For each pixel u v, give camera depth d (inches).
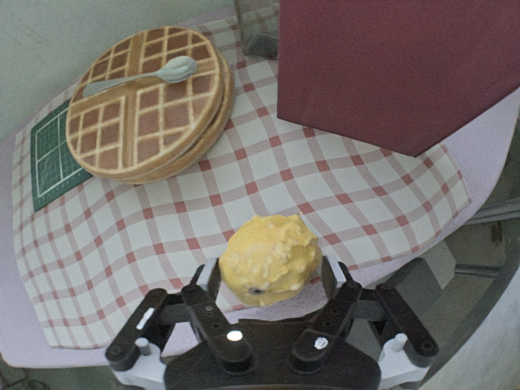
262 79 9.55
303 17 4.13
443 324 37.27
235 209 8.69
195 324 4.15
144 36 8.55
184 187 8.91
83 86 8.35
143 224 8.75
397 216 8.31
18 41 7.11
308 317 39.78
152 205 8.85
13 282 8.54
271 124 9.17
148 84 8.19
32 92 10.90
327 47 4.81
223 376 2.88
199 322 3.77
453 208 8.24
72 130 8.00
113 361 2.83
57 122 9.79
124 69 8.28
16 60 8.02
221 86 8.02
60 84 11.97
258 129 9.15
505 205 18.27
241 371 2.92
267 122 9.18
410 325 3.41
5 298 8.38
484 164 8.52
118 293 8.31
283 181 8.78
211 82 7.85
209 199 8.79
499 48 2.53
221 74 8.01
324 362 3.01
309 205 8.59
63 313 8.19
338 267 5.81
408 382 2.81
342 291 4.76
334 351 3.24
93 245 8.68
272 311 8.04
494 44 2.54
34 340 7.93
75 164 9.26
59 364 7.73
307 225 8.48
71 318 8.14
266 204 8.67
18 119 11.91
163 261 8.47
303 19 4.18
